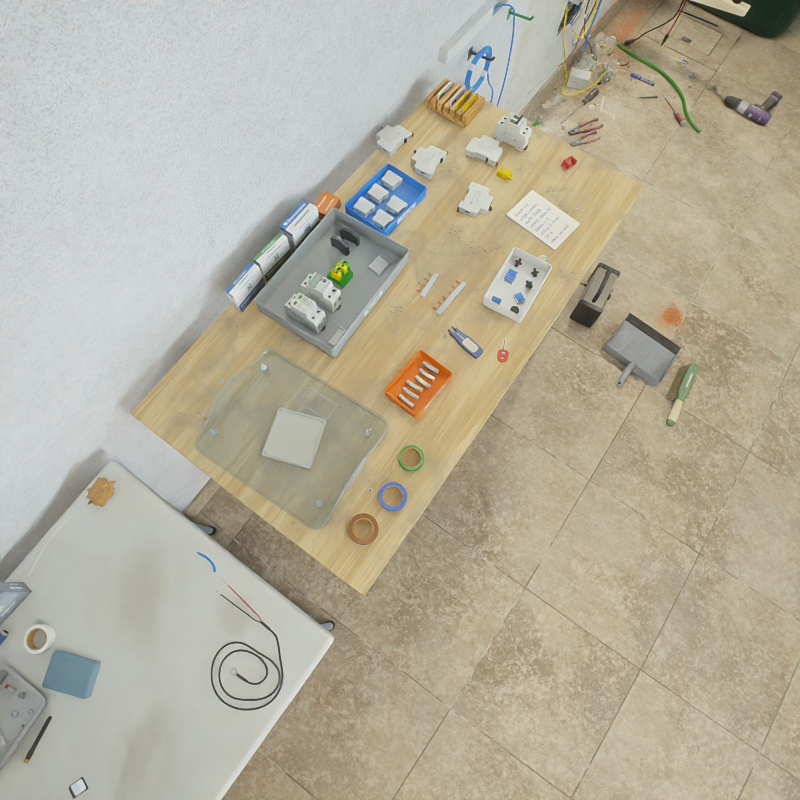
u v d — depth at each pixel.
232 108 0.899
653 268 2.158
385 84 1.264
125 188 0.809
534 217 1.262
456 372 1.133
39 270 0.762
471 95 1.357
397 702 1.631
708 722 1.614
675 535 1.806
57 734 0.950
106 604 1.028
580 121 2.418
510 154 1.330
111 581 1.042
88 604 1.027
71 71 0.633
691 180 2.314
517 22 1.704
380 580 1.751
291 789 1.548
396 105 1.368
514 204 1.279
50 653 0.996
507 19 1.620
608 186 1.301
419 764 1.574
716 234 2.219
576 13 2.162
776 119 2.450
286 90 0.986
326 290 1.120
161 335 1.102
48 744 0.944
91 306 0.891
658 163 2.342
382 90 1.268
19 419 0.894
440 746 1.591
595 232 1.255
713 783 1.557
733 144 2.390
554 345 2.038
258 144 1.011
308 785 1.552
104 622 1.017
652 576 1.761
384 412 1.102
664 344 2.037
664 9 2.698
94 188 0.762
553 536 1.802
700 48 2.604
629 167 2.332
